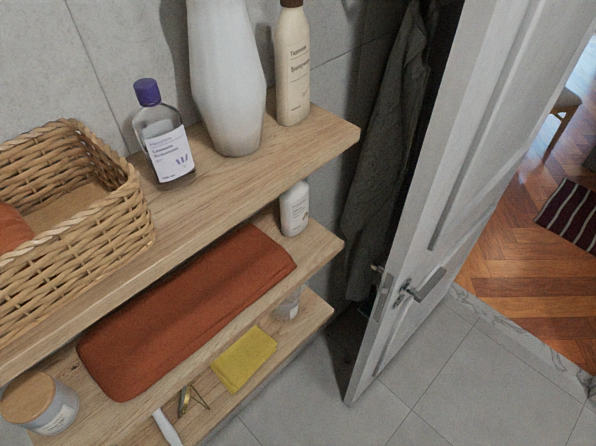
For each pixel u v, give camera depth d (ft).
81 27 1.474
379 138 3.400
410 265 2.945
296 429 5.549
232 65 1.543
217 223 1.645
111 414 2.082
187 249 1.591
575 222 8.258
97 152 1.550
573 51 3.050
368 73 3.176
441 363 6.206
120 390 2.070
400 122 3.313
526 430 5.523
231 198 1.741
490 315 6.783
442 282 5.324
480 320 6.719
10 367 1.244
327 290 5.568
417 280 3.621
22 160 1.513
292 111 2.047
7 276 1.119
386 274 2.956
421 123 4.384
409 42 2.894
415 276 3.407
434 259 3.680
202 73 1.573
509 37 1.707
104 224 1.290
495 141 2.681
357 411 5.717
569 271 7.415
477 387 5.946
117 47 1.617
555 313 6.804
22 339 1.282
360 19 2.710
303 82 1.985
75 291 1.366
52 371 2.236
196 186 1.793
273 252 2.643
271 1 2.067
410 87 3.149
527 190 8.956
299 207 2.730
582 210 8.503
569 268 7.462
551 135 10.445
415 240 2.582
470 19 1.494
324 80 2.800
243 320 2.469
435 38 3.705
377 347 4.178
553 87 3.272
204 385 3.261
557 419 5.618
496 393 5.882
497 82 1.945
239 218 1.742
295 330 3.605
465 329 6.605
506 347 6.383
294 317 3.695
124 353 2.172
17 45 1.353
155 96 1.451
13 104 1.447
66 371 2.237
